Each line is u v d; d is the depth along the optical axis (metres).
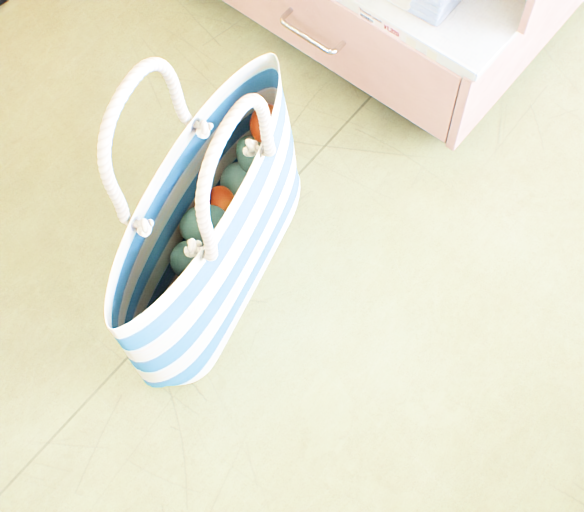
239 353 1.366
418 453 1.281
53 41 1.667
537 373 1.323
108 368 1.369
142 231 1.111
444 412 1.305
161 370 1.213
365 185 1.486
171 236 1.300
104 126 0.967
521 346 1.343
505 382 1.320
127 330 1.058
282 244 1.446
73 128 1.575
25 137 1.572
